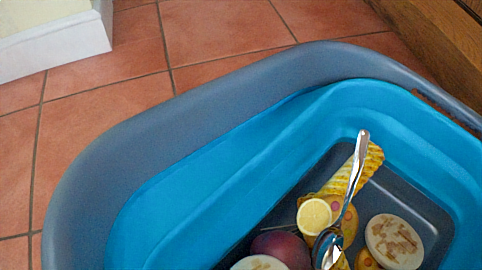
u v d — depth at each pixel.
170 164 0.322
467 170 0.419
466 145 0.404
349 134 0.520
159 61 0.713
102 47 0.722
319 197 0.439
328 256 0.417
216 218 0.373
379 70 0.472
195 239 0.361
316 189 0.529
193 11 0.837
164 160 0.311
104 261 0.239
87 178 0.221
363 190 0.528
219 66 0.703
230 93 0.338
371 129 0.502
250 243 0.461
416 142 0.459
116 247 0.269
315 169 0.517
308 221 0.413
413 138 0.461
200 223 0.346
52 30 0.632
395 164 0.488
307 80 0.468
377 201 0.516
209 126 0.341
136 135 0.264
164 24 0.801
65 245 0.178
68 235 0.185
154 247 0.303
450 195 0.443
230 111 0.357
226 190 0.351
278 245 0.388
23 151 0.564
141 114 0.273
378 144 0.499
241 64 0.708
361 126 0.512
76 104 0.637
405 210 0.504
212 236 0.385
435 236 0.472
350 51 0.466
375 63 0.470
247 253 0.460
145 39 0.764
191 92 0.308
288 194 0.479
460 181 0.425
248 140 0.387
